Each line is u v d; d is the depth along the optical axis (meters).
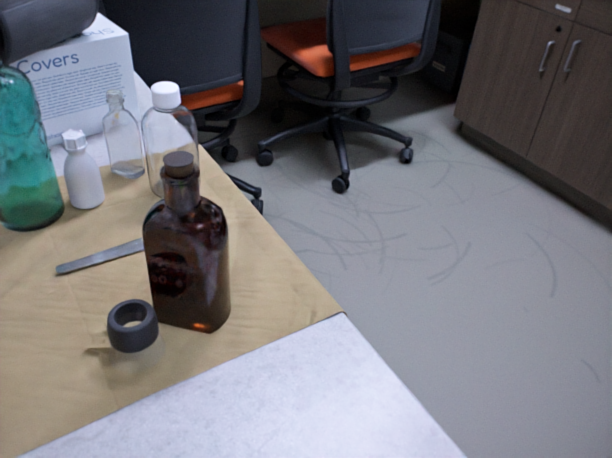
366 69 2.029
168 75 1.559
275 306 0.542
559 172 2.138
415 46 2.109
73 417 0.443
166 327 0.517
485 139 2.514
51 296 0.543
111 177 0.705
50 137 0.751
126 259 0.587
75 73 0.728
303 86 2.799
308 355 0.499
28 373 0.474
